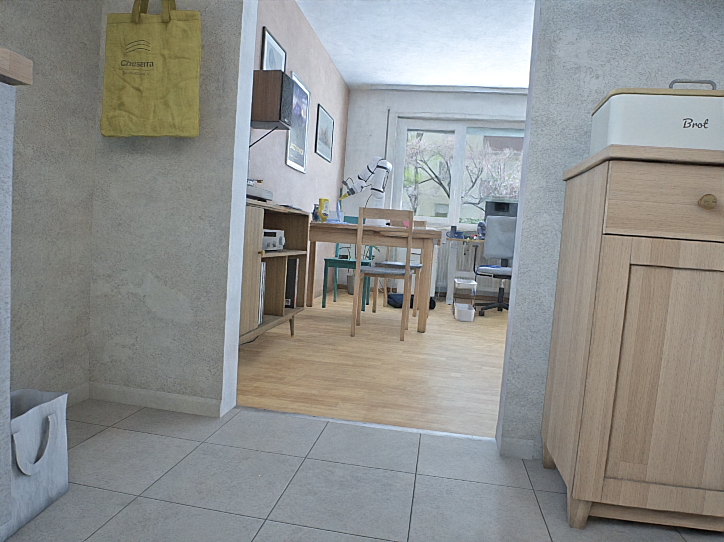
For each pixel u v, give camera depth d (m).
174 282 1.687
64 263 1.609
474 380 2.372
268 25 3.174
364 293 4.311
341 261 4.307
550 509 1.225
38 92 1.439
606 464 1.097
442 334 3.506
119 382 1.749
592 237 1.140
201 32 1.613
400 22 3.904
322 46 4.493
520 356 1.511
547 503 1.254
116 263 1.720
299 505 1.171
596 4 1.409
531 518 1.179
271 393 1.974
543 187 1.468
